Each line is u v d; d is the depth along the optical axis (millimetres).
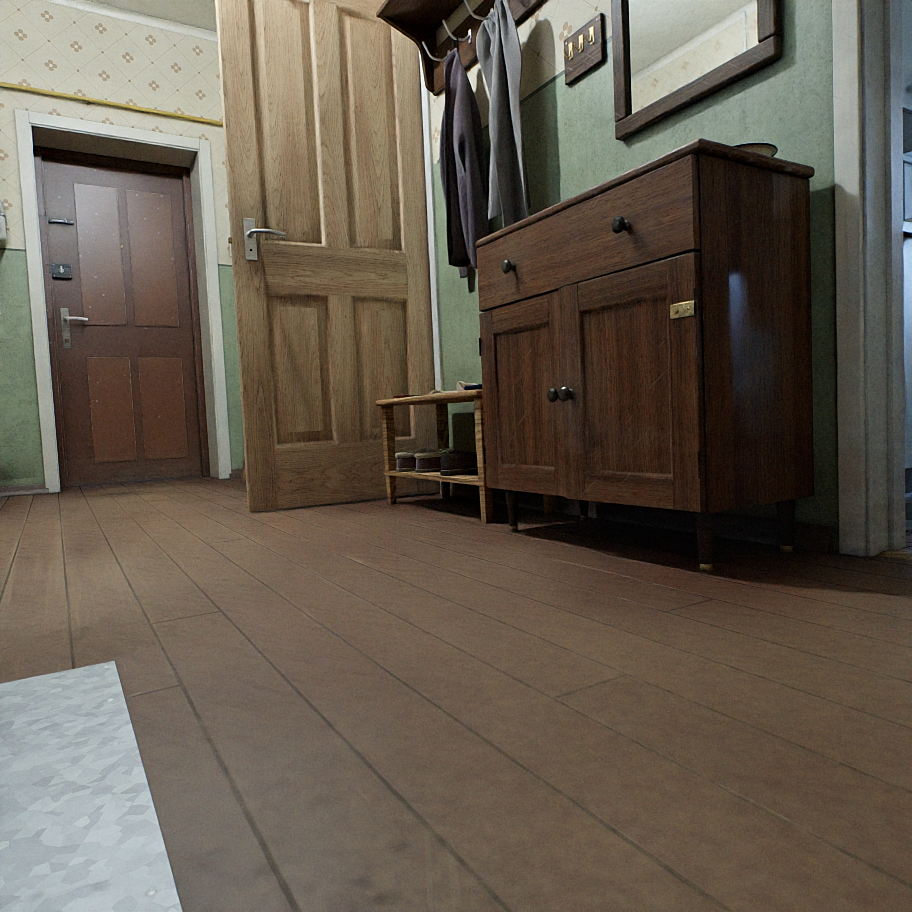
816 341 1424
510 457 1762
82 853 512
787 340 1363
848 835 494
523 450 1711
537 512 2186
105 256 4208
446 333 2734
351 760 638
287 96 2506
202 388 4487
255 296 2467
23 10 3673
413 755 642
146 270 4331
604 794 562
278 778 611
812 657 841
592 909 433
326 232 2590
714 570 1308
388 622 1068
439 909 439
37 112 3708
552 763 615
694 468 1247
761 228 1310
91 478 4206
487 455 1842
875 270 1341
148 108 3963
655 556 1456
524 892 451
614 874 464
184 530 2148
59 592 1377
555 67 2063
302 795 581
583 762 615
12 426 3697
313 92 2561
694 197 1213
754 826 510
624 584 1234
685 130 1671
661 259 1292
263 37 2459
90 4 3818
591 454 1470
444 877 469
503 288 1725
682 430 1263
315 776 612
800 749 620
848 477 1372
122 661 943
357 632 1025
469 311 2575
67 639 1057
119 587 1396
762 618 1003
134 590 1364
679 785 570
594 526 1870
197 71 4138
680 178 1230
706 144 1202
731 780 574
